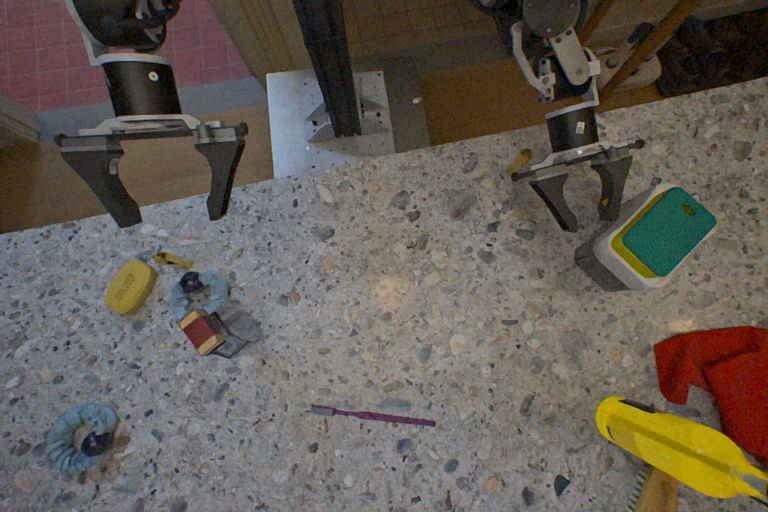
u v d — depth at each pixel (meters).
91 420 0.521
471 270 0.581
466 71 1.446
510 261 0.583
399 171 0.614
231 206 0.604
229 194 0.402
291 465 0.527
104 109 1.419
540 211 0.599
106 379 0.552
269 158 1.379
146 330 0.566
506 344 0.559
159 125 0.348
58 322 0.569
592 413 0.539
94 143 0.360
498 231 0.593
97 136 0.364
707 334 0.548
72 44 1.480
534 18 0.409
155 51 0.368
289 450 0.531
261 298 0.574
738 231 0.591
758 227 0.592
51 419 0.542
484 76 1.441
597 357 0.554
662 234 0.469
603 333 0.561
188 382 0.550
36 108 1.425
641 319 0.565
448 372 0.551
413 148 0.870
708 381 0.528
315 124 0.862
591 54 0.447
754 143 0.620
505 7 0.468
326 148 0.861
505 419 0.538
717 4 1.417
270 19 1.077
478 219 0.597
